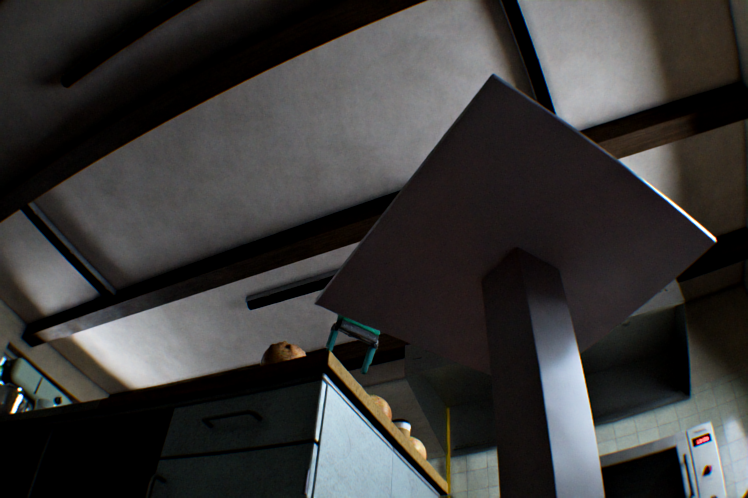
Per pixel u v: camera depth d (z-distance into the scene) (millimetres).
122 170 3147
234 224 3388
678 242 857
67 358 4679
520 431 685
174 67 2671
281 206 3266
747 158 2716
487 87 703
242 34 2537
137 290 3766
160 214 3371
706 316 3436
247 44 2495
